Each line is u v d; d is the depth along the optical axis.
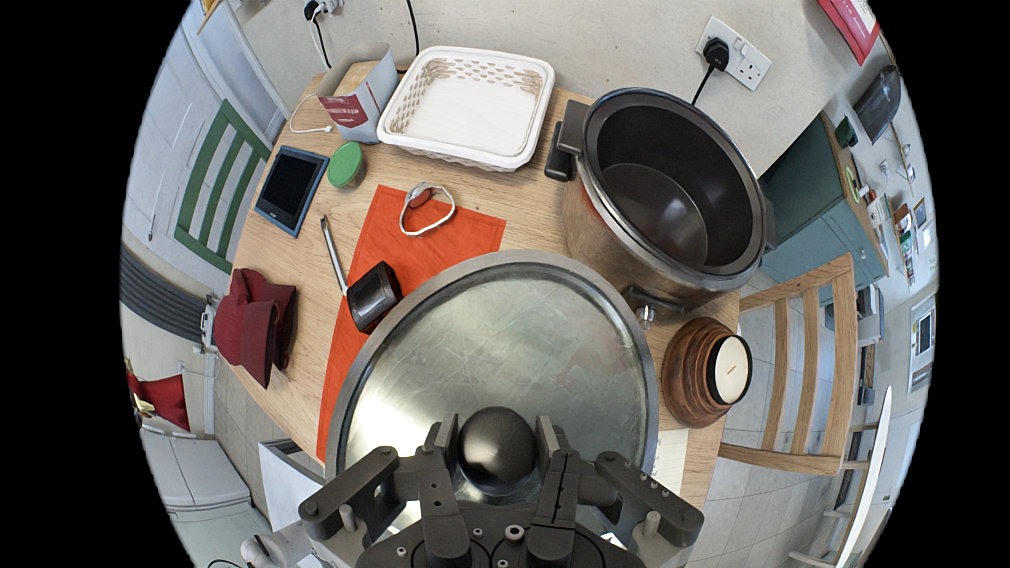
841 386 0.286
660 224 0.457
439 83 0.552
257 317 0.363
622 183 0.470
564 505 0.078
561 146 0.323
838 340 0.327
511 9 0.436
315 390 0.412
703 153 0.392
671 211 0.464
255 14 0.292
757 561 0.891
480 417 0.140
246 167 0.569
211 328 0.891
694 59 0.398
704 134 0.364
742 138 0.491
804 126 0.343
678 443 0.418
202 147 0.322
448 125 0.526
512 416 0.143
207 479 0.469
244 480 0.877
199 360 0.840
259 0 0.252
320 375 0.419
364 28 0.487
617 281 0.387
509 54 0.490
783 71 0.287
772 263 1.098
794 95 0.308
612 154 0.454
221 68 0.556
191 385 0.701
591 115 0.335
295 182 0.486
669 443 0.418
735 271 0.306
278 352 0.387
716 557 0.947
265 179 0.502
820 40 0.158
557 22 0.443
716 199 0.420
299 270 0.457
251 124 1.065
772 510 0.984
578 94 0.557
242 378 0.395
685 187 0.468
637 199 0.465
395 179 0.501
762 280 1.294
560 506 0.078
